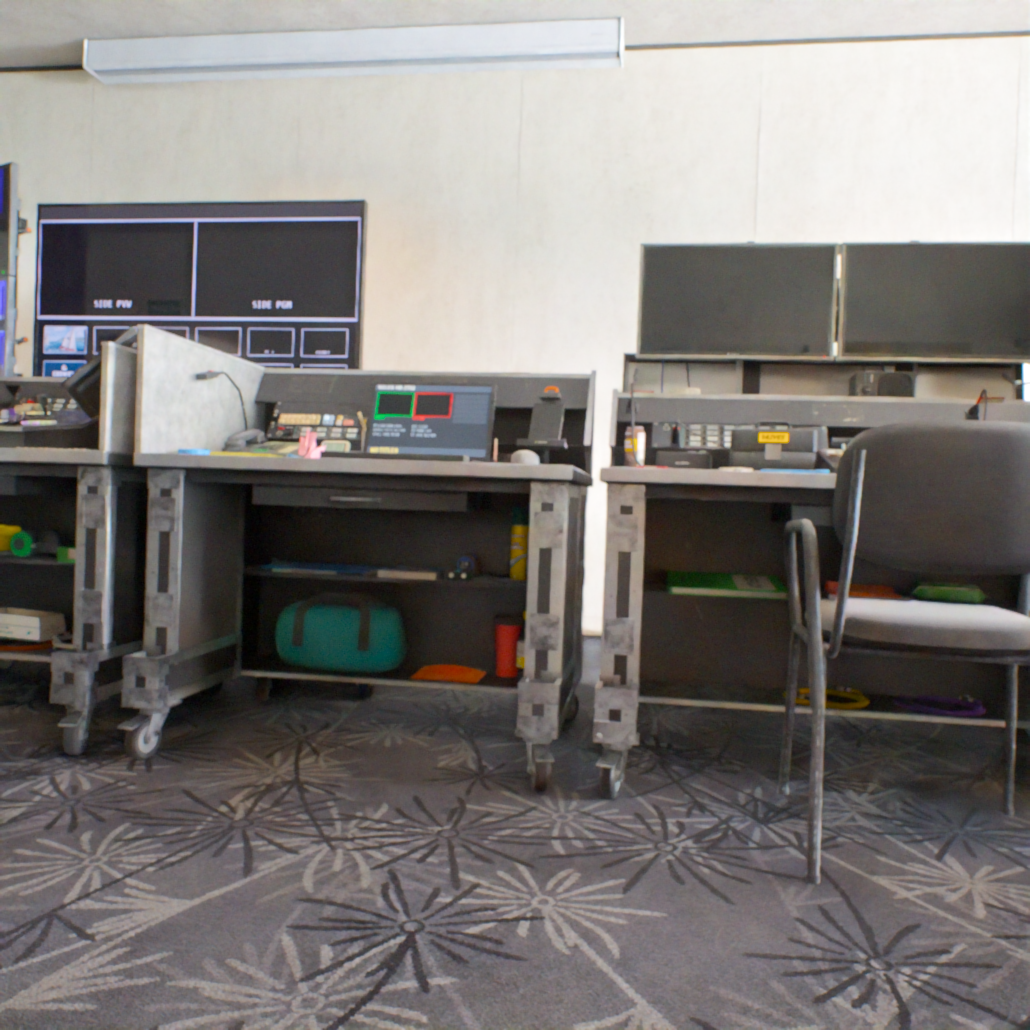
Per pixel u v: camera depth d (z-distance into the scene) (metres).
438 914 1.477
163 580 2.320
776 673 2.743
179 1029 1.136
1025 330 2.927
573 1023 1.181
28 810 1.879
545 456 2.603
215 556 2.533
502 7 4.381
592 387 2.761
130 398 2.372
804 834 1.907
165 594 2.315
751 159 4.606
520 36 4.492
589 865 1.701
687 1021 1.195
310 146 4.945
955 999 1.275
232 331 3.274
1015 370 3.303
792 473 2.042
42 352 3.384
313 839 1.779
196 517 2.419
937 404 2.612
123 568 2.399
